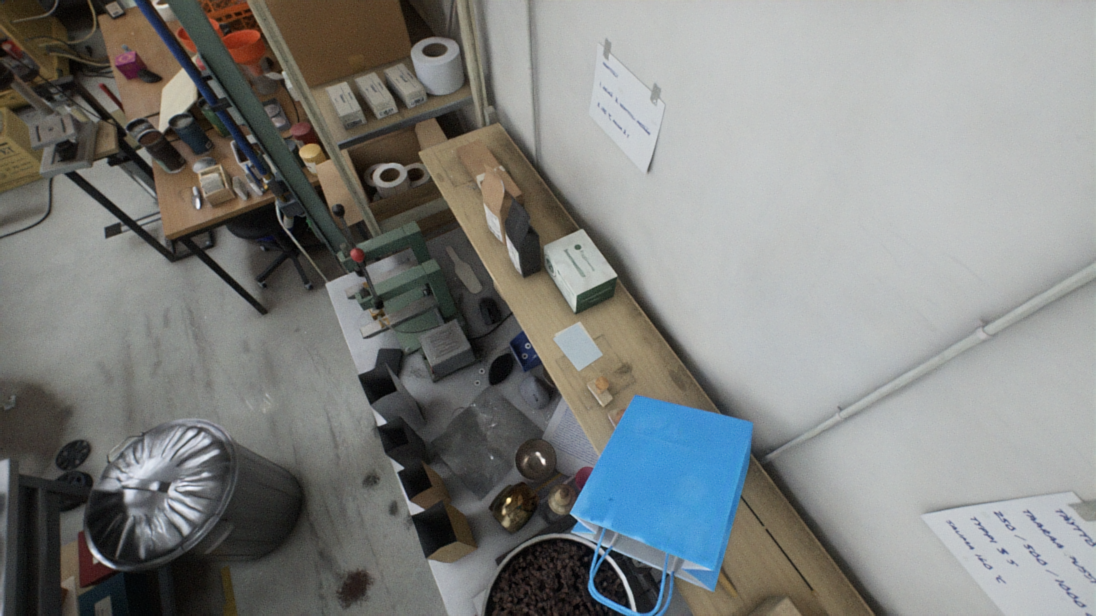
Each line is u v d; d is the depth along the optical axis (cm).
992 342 47.9
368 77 150.8
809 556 85.6
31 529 140.4
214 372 247.4
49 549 144.0
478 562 125.7
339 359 250.0
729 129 67.3
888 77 45.7
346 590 196.2
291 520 204.8
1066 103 35.5
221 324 262.0
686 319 102.9
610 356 106.4
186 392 242.0
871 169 51.3
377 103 144.1
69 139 219.8
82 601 166.7
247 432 230.8
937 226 47.7
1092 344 40.6
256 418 234.3
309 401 238.4
